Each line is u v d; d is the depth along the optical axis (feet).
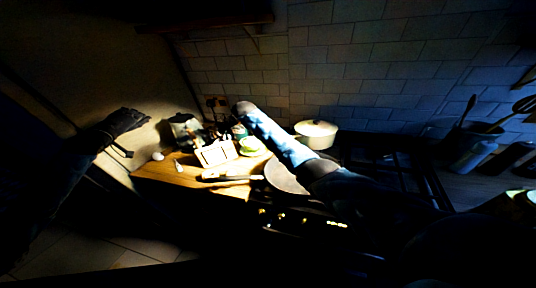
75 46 1.876
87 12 1.908
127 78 2.389
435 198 1.829
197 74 3.132
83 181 3.264
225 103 3.423
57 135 1.898
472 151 1.938
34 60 1.649
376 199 0.646
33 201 1.204
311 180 1.091
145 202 3.123
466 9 1.706
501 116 2.298
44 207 1.237
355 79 2.464
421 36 1.939
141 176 2.540
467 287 0.265
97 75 2.092
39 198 1.223
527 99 1.959
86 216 5.249
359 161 2.534
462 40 1.874
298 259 0.359
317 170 1.096
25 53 1.595
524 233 0.356
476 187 1.966
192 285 0.330
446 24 1.818
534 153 2.350
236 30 2.441
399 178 2.099
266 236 3.088
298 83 2.733
